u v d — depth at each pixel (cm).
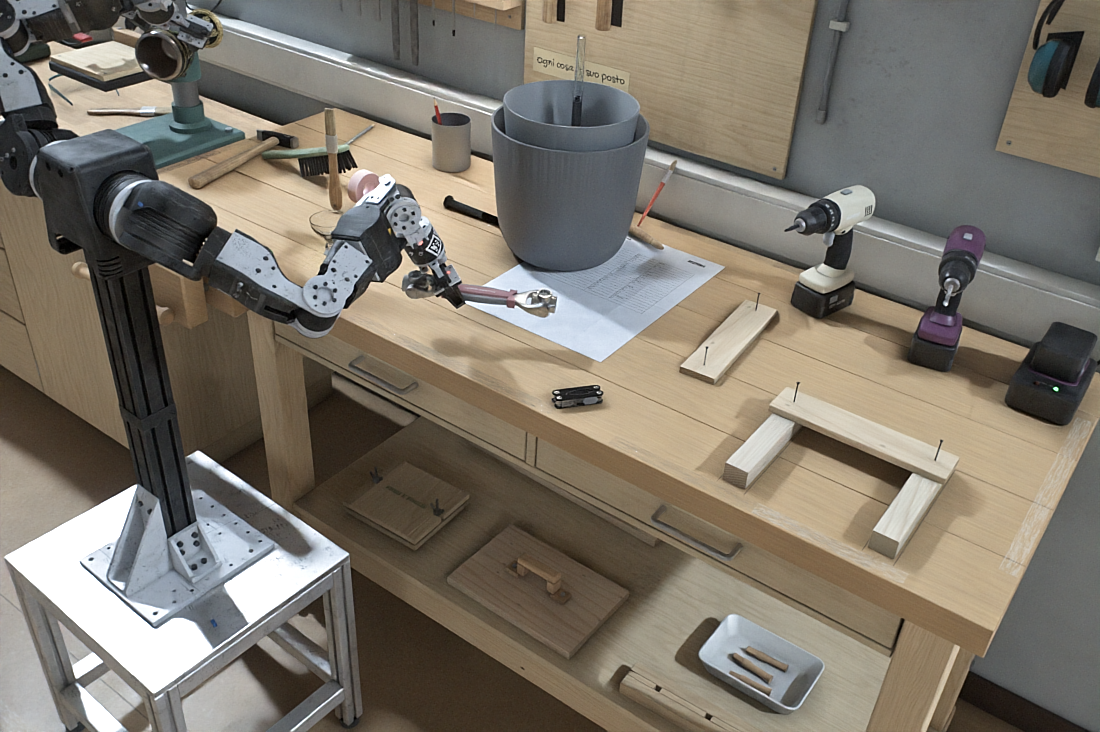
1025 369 158.0
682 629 196.7
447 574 205.7
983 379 164.6
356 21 245.6
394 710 213.6
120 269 141.6
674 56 196.8
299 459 217.7
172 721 165.2
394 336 166.7
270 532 188.5
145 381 158.3
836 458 145.8
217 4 260.0
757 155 195.3
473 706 215.3
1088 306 166.4
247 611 172.6
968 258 153.4
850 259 188.2
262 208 203.3
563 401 152.0
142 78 226.4
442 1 225.5
